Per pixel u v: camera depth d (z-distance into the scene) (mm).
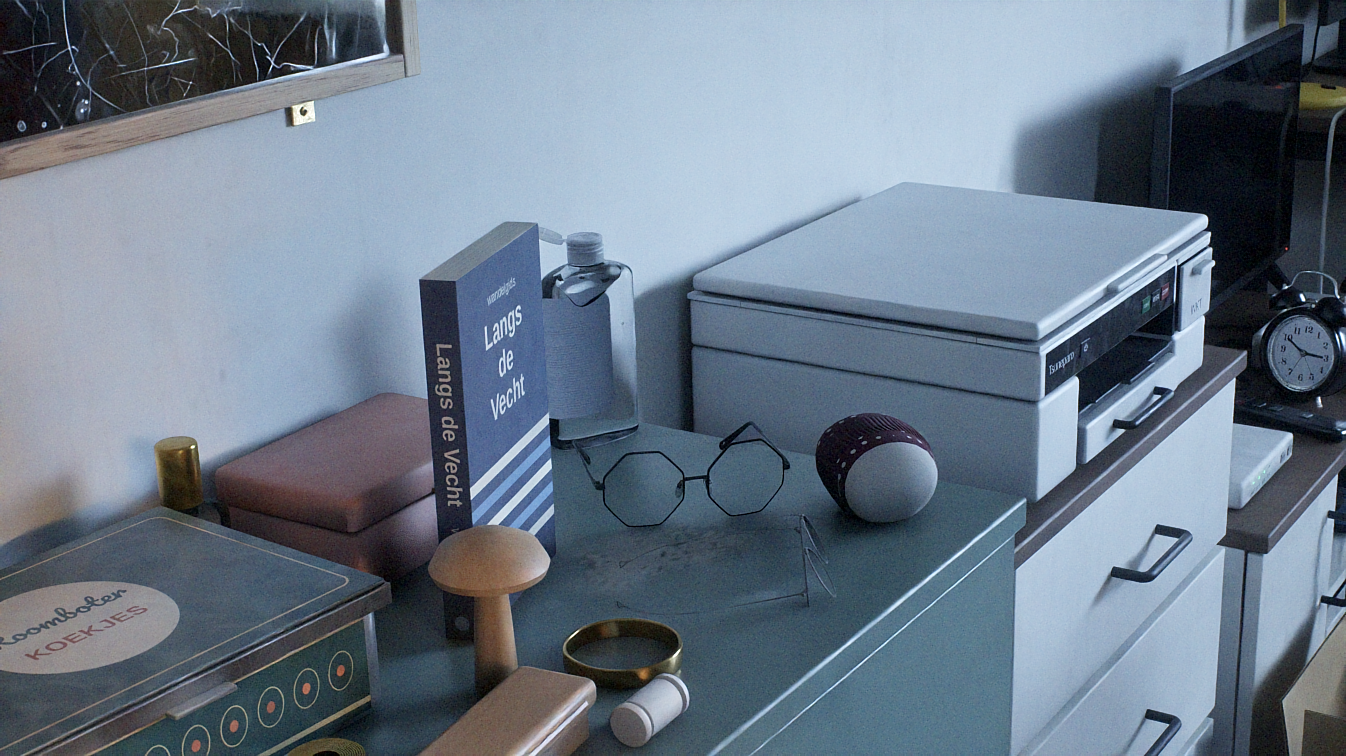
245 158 1301
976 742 1377
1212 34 2910
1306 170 3445
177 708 971
